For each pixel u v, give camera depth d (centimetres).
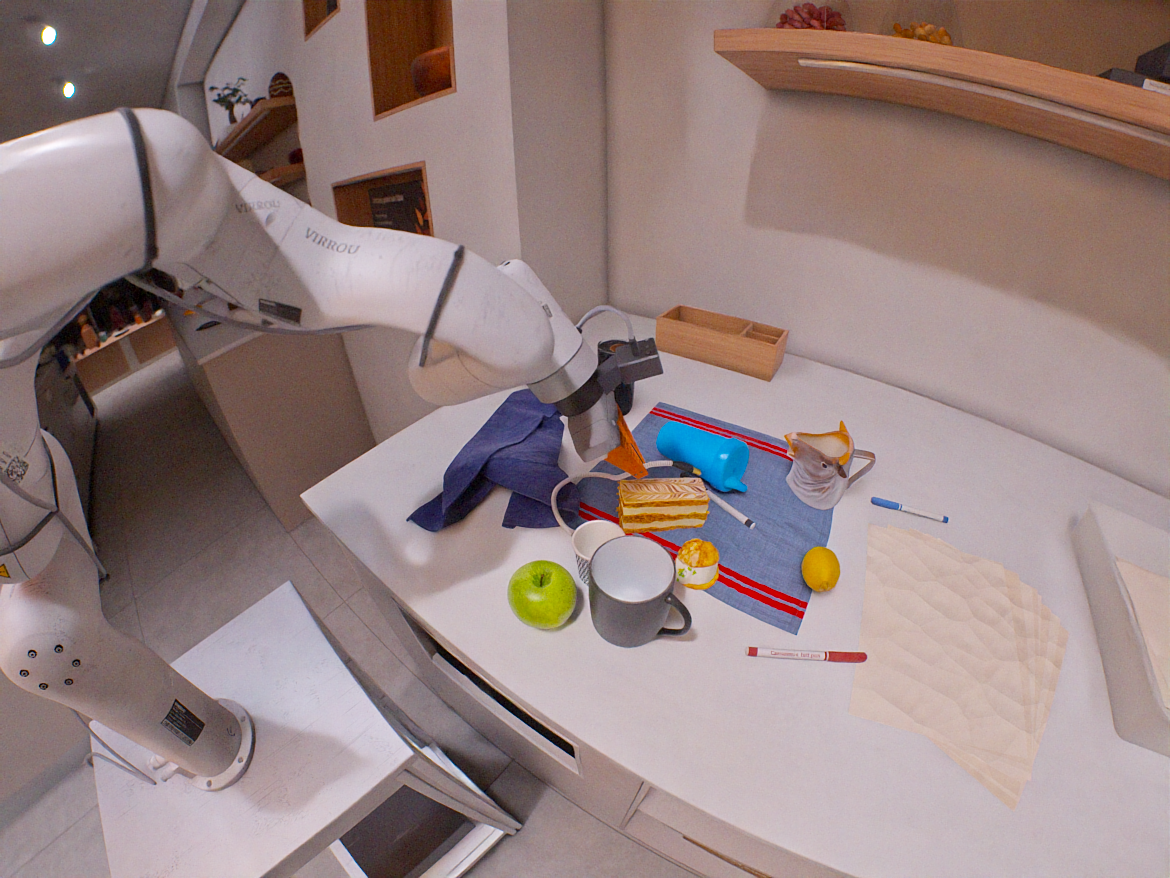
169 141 11.6
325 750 36.2
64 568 20.1
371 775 34.8
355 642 133.2
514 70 68.7
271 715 38.4
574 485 62.0
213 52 174.3
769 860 43.1
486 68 69.9
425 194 98.7
